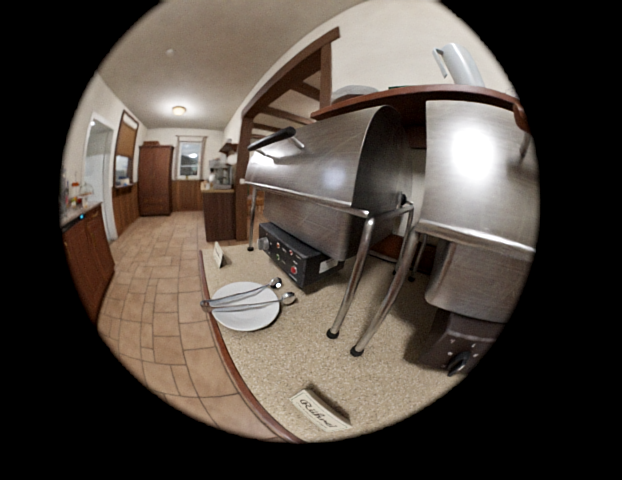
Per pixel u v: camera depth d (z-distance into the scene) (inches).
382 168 7.43
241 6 14.63
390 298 5.13
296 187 9.07
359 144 6.03
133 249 49.93
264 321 8.02
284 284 13.47
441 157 3.23
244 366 4.49
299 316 9.49
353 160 6.08
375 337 6.79
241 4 13.67
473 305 1.99
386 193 8.24
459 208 2.66
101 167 33.27
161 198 114.38
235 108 101.69
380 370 3.86
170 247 69.19
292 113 114.97
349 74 23.23
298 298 11.62
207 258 15.63
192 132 139.25
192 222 119.37
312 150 8.48
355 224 8.96
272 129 152.24
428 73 11.08
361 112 7.43
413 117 13.43
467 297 2.47
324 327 8.39
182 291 40.83
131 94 33.27
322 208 10.06
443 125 3.24
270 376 4.12
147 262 46.91
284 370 4.69
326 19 23.04
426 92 7.84
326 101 28.66
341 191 6.42
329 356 5.79
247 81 65.39
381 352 5.32
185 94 64.34
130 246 50.74
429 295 4.28
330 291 12.70
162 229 89.56
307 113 113.00
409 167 12.31
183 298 37.58
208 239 88.77
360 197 6.33
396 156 8.77
